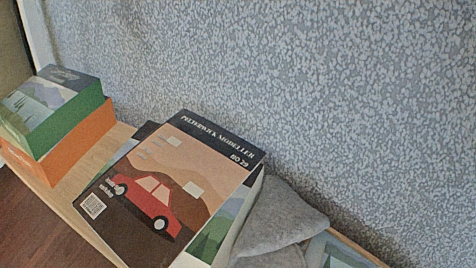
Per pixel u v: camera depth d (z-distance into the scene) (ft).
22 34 1.914
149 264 1.021
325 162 1.488
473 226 1.155
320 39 1.038
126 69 1.718
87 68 1.897
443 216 1.250
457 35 0.687
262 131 1.572
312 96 1.256
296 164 1.606
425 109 0.979
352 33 0.941
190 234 1.107
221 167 1.321
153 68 1.615
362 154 1.323
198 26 1.263
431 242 1.398
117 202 1.154
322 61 1.104
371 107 1.130
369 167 1.349
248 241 1.252
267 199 1.410
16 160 1.566
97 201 1.147
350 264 1.338
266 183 1.511
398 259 1.634
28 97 1.378
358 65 1.028
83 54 1.791
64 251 1.947
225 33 1.231
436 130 1.002
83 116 1.498
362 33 0.921
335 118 1.278
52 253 1.923
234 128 1.662
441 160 1.074
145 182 1.228
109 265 1.939
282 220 1.350
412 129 1.077
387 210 1.456
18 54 1.788
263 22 1.105
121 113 2.114
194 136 1.426
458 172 1.048
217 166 1.321
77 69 1.962
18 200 2.155
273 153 1.644
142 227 1.101
